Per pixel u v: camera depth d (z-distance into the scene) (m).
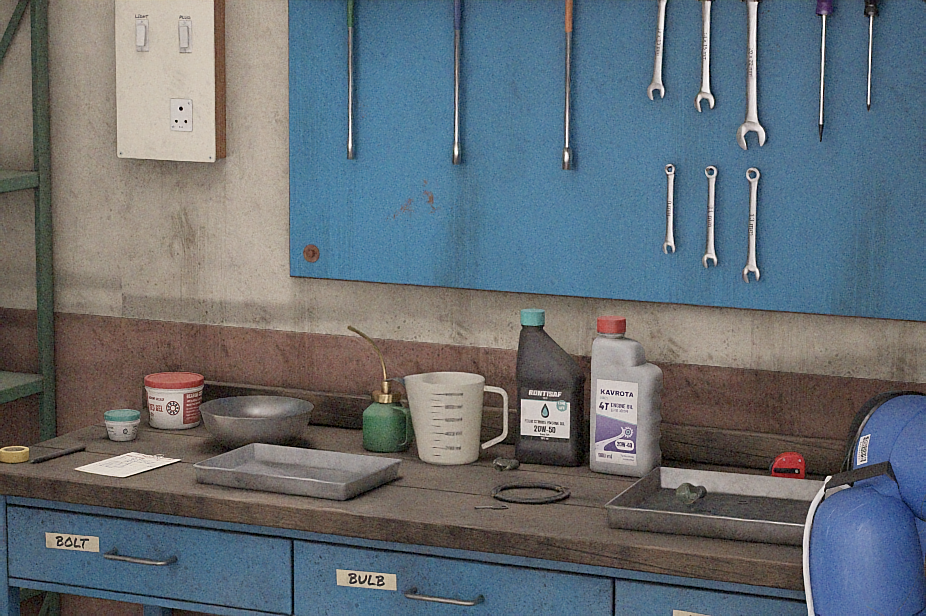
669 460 3.960
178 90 4.216
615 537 3.455
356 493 3.695
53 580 3.864
